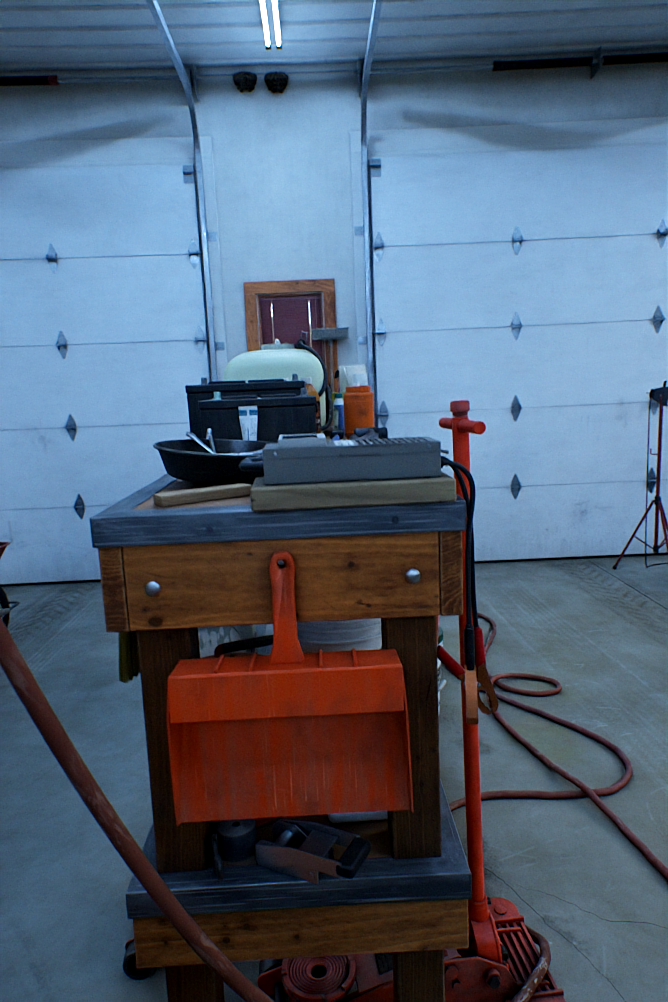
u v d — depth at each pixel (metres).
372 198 5.008
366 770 1.180
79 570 5.409
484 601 4.539
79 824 2.365
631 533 5.472
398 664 1.079
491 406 5.278
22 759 2.808
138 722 3.071
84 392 5.184
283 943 1.236
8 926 1.933
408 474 1.096
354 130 4.989
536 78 4.965
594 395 5.284
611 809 2.323
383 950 1.243
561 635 3.887
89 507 5.329
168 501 1.163
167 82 4.908
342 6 4.200
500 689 3.240
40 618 4.594
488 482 5.375
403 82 4.946
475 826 1.545
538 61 4.826
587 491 5.407
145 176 4.946
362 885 1.216
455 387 5.247
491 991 1.542
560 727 2.870
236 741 1.172
